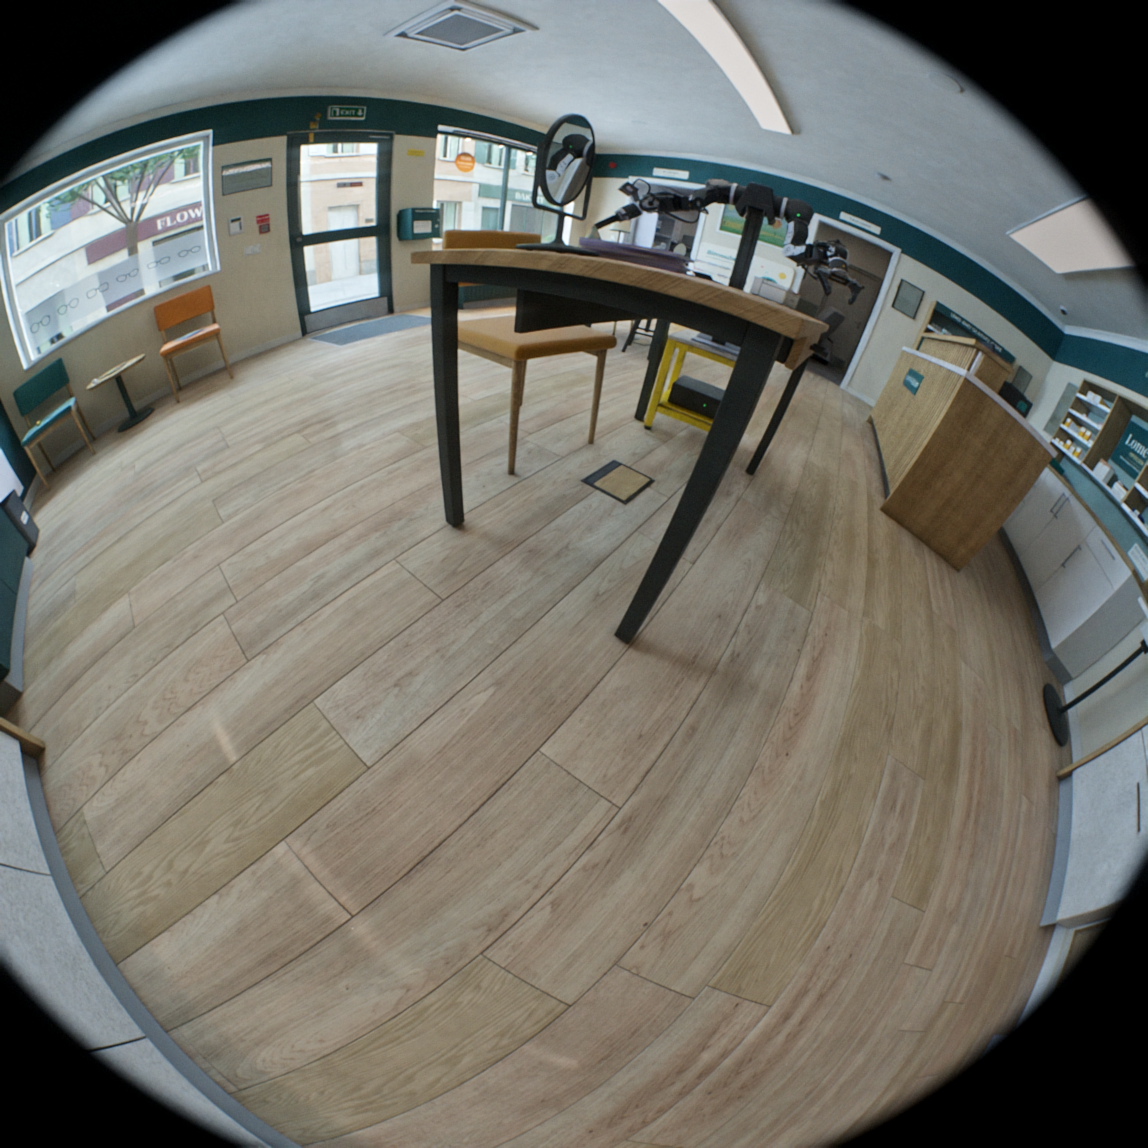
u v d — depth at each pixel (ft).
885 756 2.172
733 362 3.884
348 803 1.860
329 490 3.749
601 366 3.878
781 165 5.848
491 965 1.280
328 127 3.699
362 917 1.380
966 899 0.941
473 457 4.315
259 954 0.994
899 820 1.753
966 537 3.747
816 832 1.821
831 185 5.548
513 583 3.128
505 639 2.775
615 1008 1.074
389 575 3.064
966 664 2.825
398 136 5.184
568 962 1.321
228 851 1.431
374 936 1.308
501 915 1.517
